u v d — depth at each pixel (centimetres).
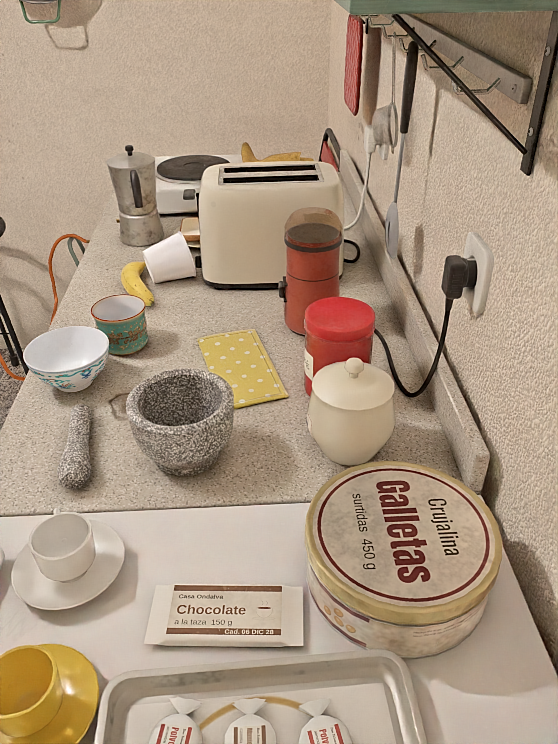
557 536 60.2
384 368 96.5
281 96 215.0
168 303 114.0
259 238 111.2
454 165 86.0
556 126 57.1
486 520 62.2
